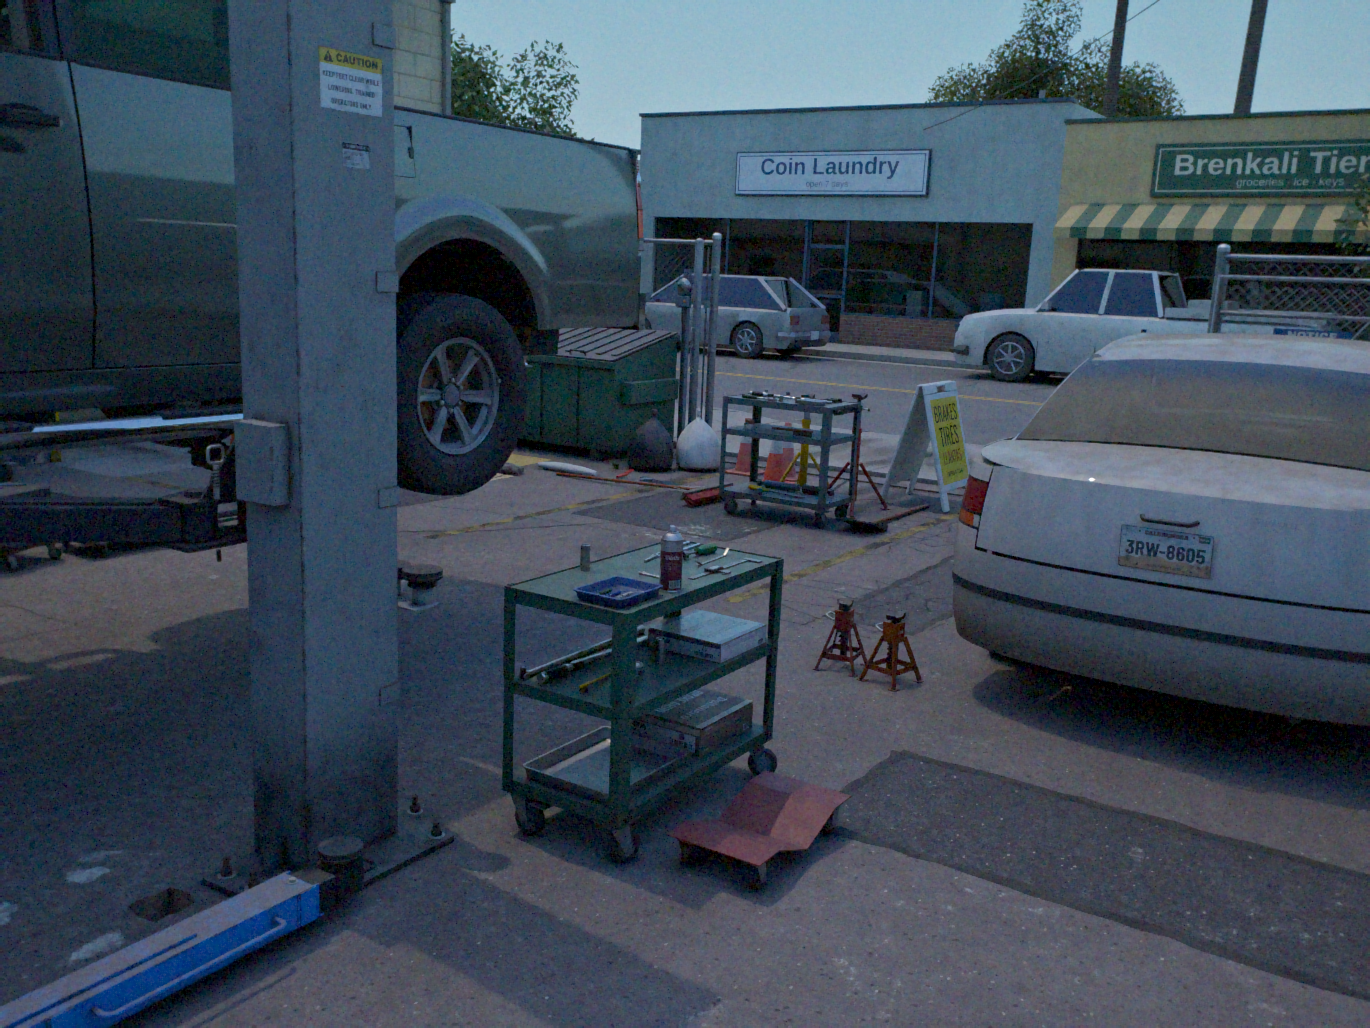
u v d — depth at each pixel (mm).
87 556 6587
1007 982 2984
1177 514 4269
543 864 3453
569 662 3625
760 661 5313
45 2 3265
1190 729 4739
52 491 8218
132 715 4417
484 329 4662
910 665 5107
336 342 3119
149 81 3477
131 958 2676
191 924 2833
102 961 2662
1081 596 4471
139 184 3452
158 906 3231
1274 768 4397
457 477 4650
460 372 4671
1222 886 3516
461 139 4497
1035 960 3086
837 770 4190
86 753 4079
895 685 5025
